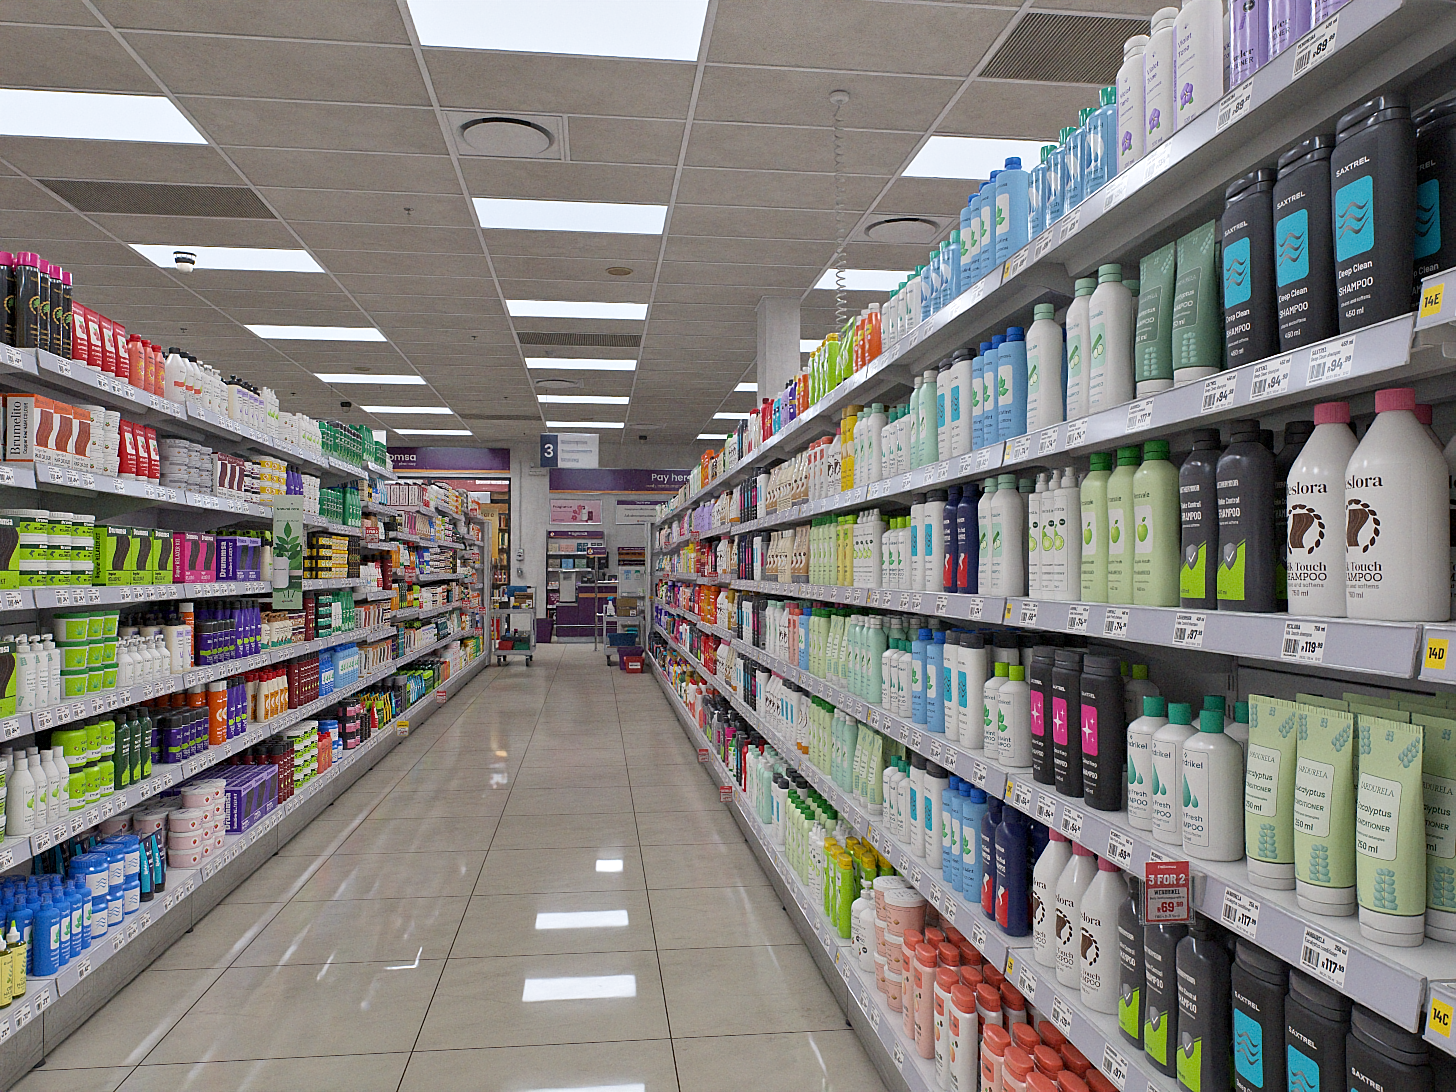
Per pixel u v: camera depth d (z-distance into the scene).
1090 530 1.522
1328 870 1.044
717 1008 2.737
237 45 4.501
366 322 9.544
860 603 2.726
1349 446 1.051
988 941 1.846
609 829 4.622
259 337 10.124
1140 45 1.410
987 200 1.929
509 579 18.427
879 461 2.725
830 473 3.218
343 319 9.430
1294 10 1.094
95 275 8.025
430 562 8.517
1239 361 1.168
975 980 1.915
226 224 6.839
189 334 10.040
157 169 5.896
